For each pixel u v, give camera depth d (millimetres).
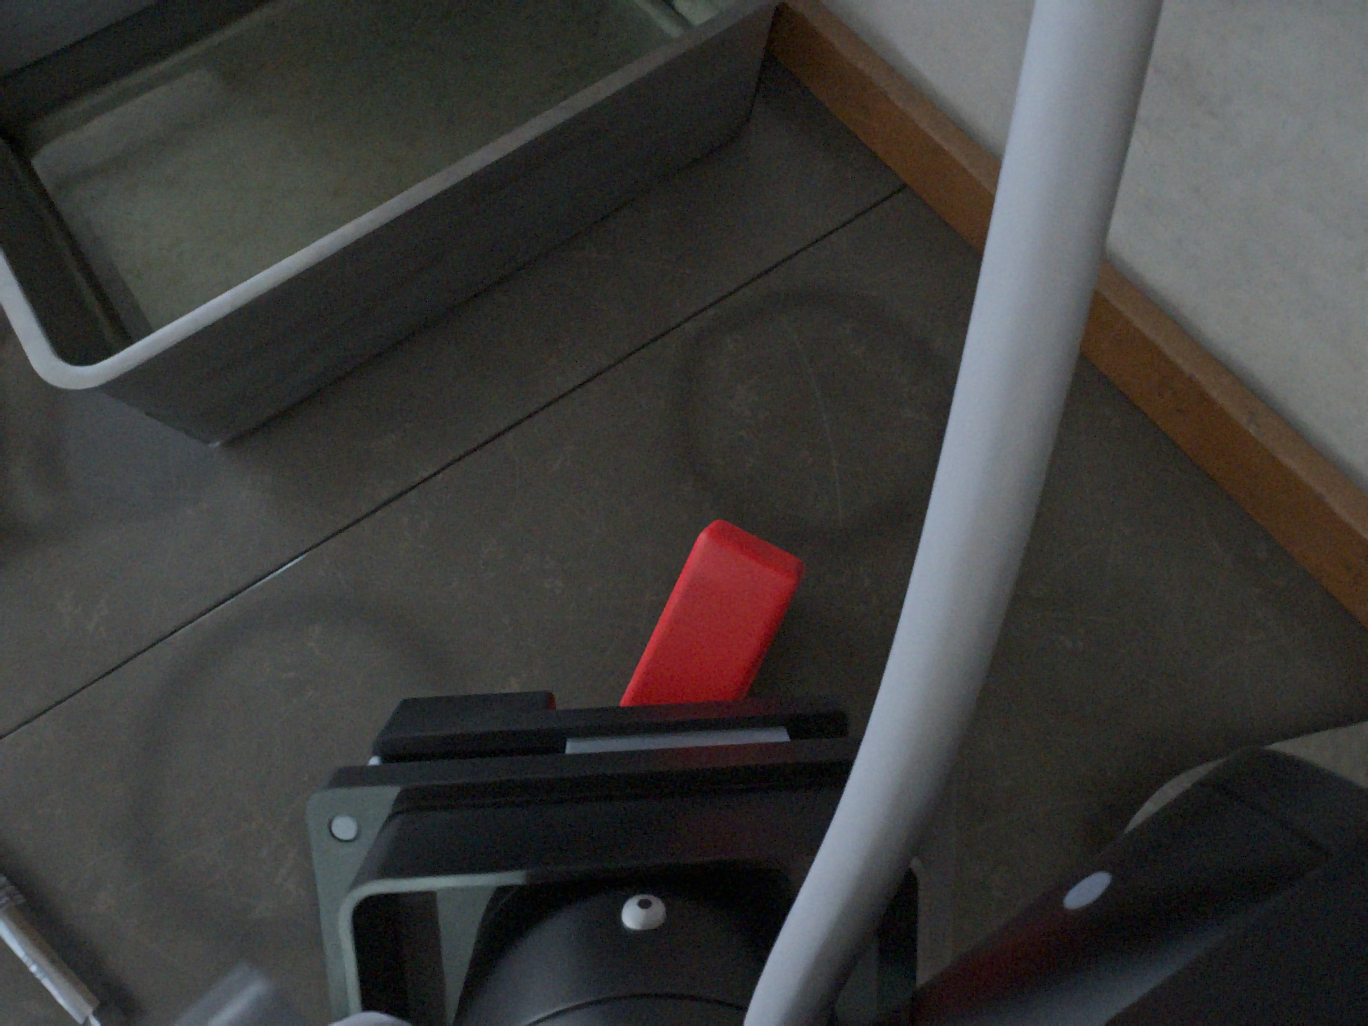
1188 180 242
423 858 111
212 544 274
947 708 51
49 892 236
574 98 251
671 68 266
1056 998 51
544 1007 90
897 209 317
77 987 219
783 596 155
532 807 122
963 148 289
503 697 154
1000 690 248
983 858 231
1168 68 228
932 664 51
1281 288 236
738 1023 87
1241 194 231
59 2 301
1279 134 213
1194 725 243
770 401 287
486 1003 98
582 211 303
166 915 233
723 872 114
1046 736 243
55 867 238
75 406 296
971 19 276
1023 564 263
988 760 241
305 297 246
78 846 240
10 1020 224
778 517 271
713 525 163
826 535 268
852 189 321
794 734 143
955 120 309
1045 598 258
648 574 265
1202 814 57
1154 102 237
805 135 332
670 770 125
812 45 321
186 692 256
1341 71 193
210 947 229
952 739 53
